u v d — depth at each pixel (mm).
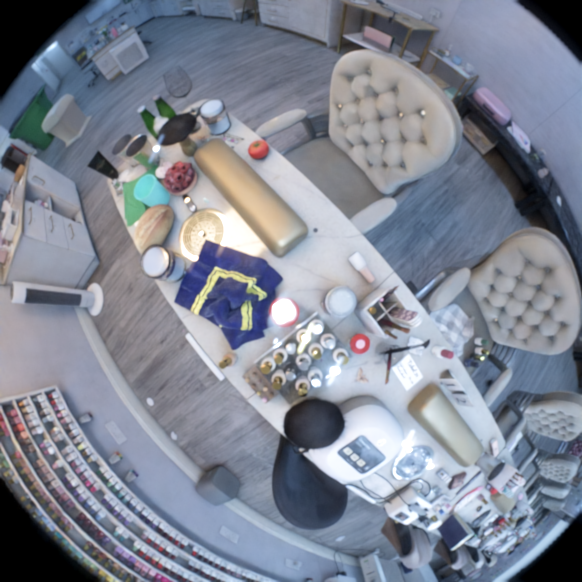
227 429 1272
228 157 532
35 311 745
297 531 1180
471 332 842
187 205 578
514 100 878
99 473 521
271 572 629
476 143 1425
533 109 762
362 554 1128
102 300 1318
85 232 1236
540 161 1032
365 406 483
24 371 464
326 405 415
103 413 896
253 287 546
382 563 936
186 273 555
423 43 1099
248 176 528
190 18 1788
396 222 1391
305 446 401
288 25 1449
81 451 544
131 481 688
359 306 510
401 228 1388
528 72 493
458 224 1398
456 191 1422
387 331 434
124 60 1330
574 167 719
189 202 577
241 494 1219
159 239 529
